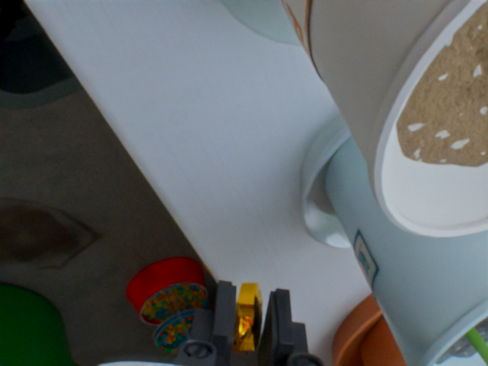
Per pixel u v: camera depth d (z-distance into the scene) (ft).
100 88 0.641
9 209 1.609
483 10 0.386
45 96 1.064
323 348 1.299
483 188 0.513
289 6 0.491
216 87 0.704
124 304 2.094
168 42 0.637
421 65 0.341
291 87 0.753
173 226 1.927
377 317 1.242
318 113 0.804
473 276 0.677
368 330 1.267
